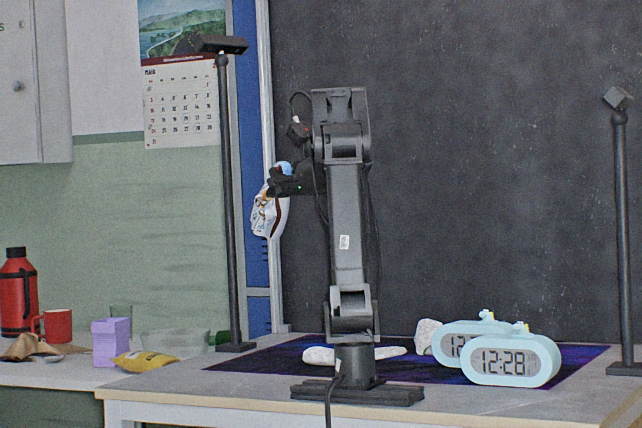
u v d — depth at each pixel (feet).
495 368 5.565
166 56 10.225
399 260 7.330
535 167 6.838
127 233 10.575
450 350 6.109
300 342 7.224
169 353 9.242
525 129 6.842
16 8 10.424
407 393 5.179
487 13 6.907
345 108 5.675
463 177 7.065
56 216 10.990
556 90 6.746
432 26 7.110
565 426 4.775
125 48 10.454
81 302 10.902
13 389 11.411
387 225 7.351
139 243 10.513
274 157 7.667
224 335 9.439
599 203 6.645
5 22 10.501
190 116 10.133
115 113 10.558
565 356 6.276
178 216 10.276
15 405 11.411
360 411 5.255
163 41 10.232
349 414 5.285
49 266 11.074
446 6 7.052
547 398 5.233
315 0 7.512
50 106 10.558
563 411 4.953
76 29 10.725
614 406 5.003
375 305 5.417
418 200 7.254
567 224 6.769
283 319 7.728
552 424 4.802
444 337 6.124
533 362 5.460
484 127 6.956
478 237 7.022
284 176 6.744
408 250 7.303
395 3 7.231
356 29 7.356
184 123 10.170
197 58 10.061
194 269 10.225
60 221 10.969
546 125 6.796
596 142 6.634
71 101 10.810
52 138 10.573
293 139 6.813
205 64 10.024
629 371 5.653
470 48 6.975
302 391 5.449
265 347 7.109
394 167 7.306
